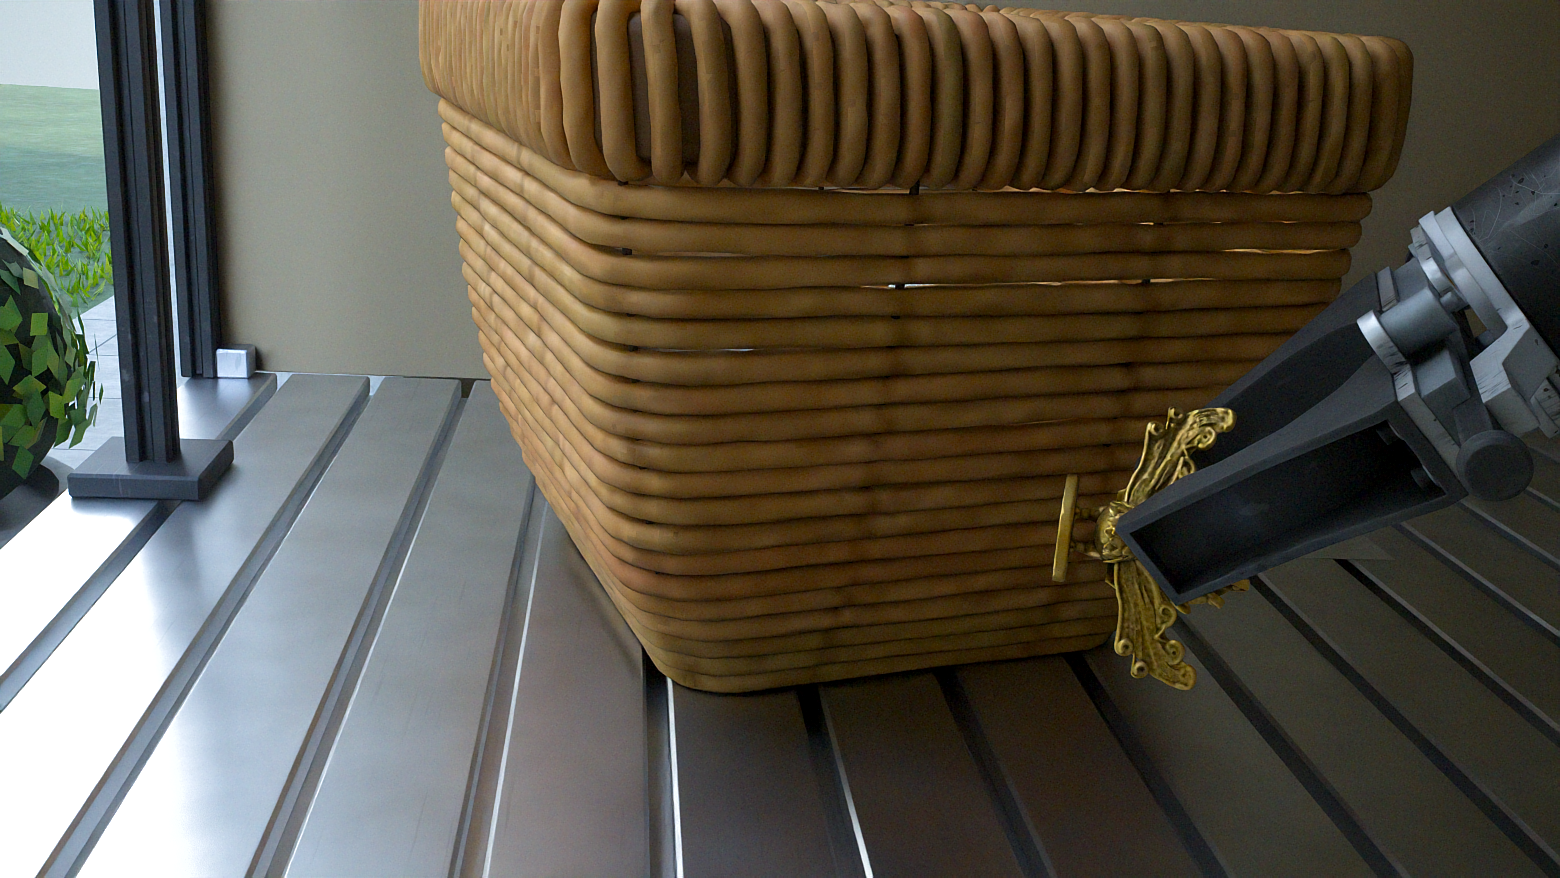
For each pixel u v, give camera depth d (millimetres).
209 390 857
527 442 618
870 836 451
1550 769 521
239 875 410
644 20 396
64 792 444
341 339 902
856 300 451
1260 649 604
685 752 492
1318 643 626
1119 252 485
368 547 645
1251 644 608
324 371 907
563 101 411
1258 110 471
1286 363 399
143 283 671
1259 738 529
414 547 648
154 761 465
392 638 560
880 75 419
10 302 1457
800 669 539
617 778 473
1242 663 590
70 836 425
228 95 852
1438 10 911
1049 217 463
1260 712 554
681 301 430
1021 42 439
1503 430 293
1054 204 462
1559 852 468
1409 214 949
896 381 471
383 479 731
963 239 456
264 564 649
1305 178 489
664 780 497
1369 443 341
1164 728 531
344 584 605
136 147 653
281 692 513
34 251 5121
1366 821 479
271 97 855
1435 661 604
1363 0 904
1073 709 541
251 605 580
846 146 422
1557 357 324
